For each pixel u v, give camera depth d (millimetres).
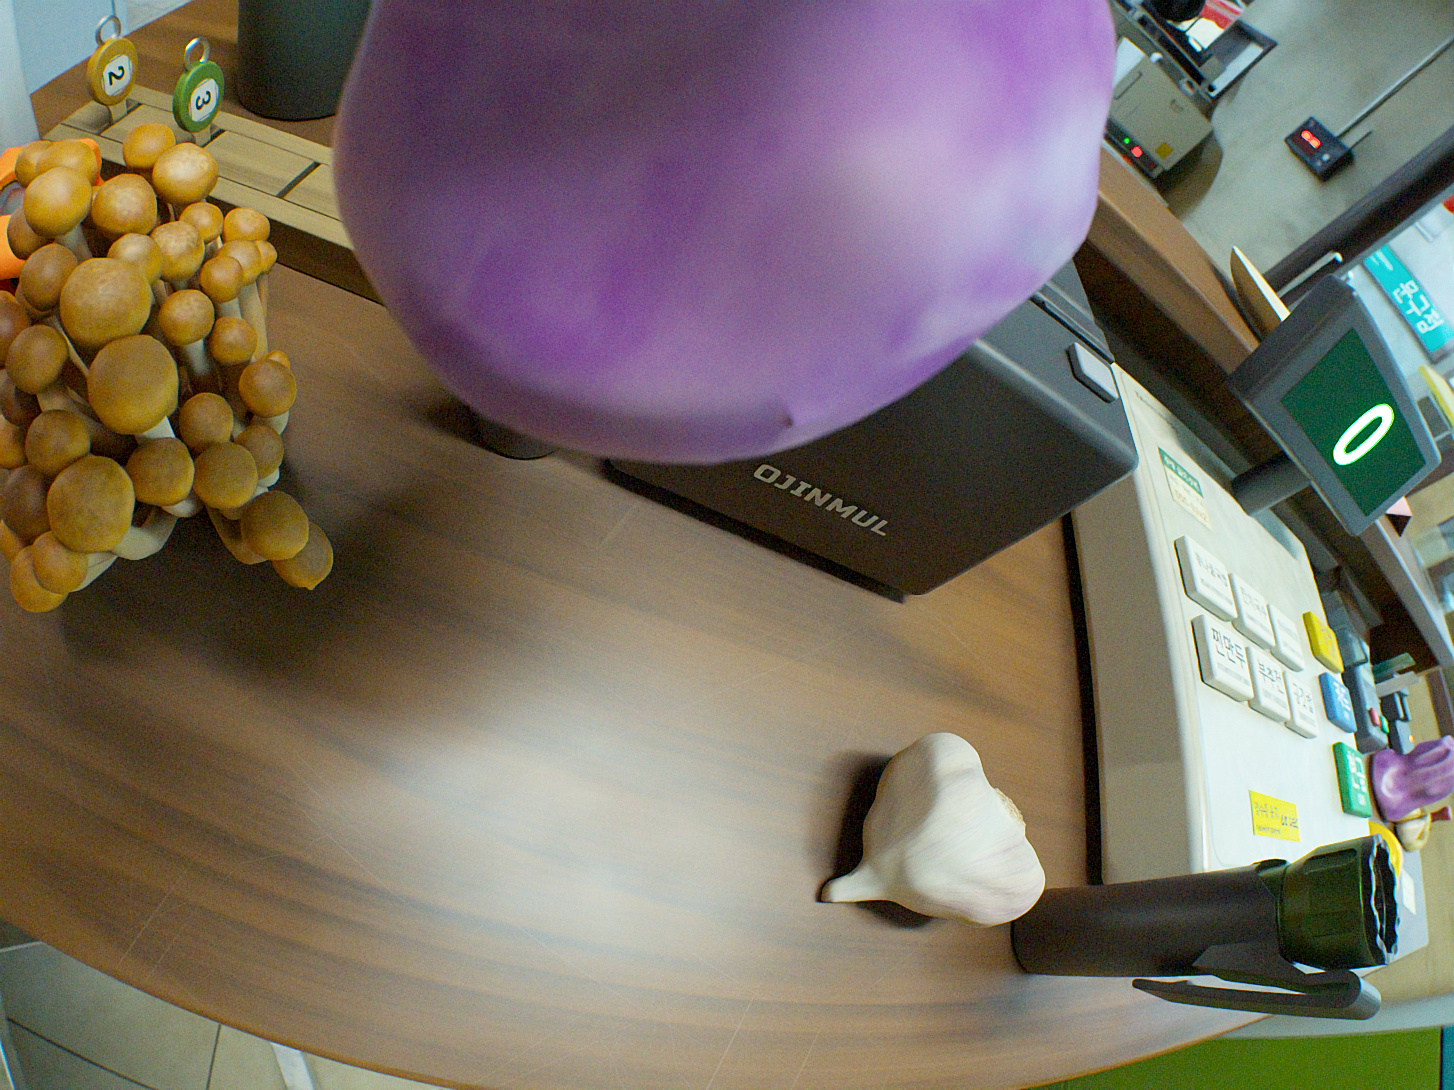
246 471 110
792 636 234
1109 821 254
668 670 205
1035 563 328
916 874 173
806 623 239
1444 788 461
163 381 87
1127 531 308
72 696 113
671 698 201
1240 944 142
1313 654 366
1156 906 174
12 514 80
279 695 145
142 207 91
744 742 207
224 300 118
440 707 166
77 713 113
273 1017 109
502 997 139
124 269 83
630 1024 151
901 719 241
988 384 161
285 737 142
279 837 130
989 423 173
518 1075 131
